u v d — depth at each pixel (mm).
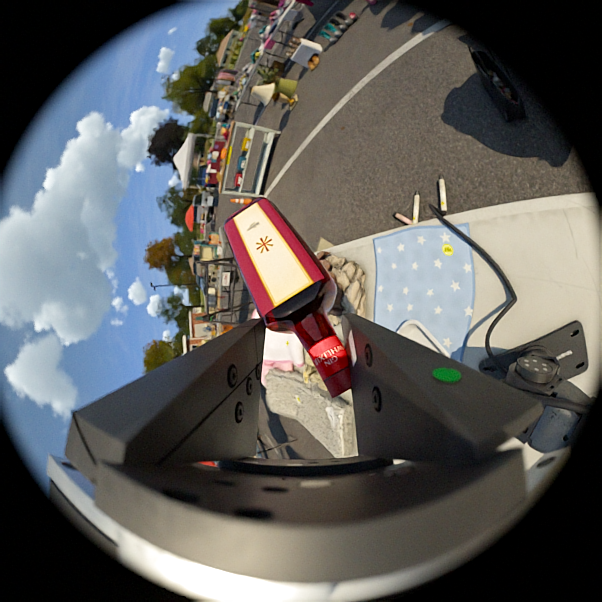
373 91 913
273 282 118
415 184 894
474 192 602
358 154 1233
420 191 877
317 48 1166
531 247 133
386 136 972
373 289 428
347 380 88
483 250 203
